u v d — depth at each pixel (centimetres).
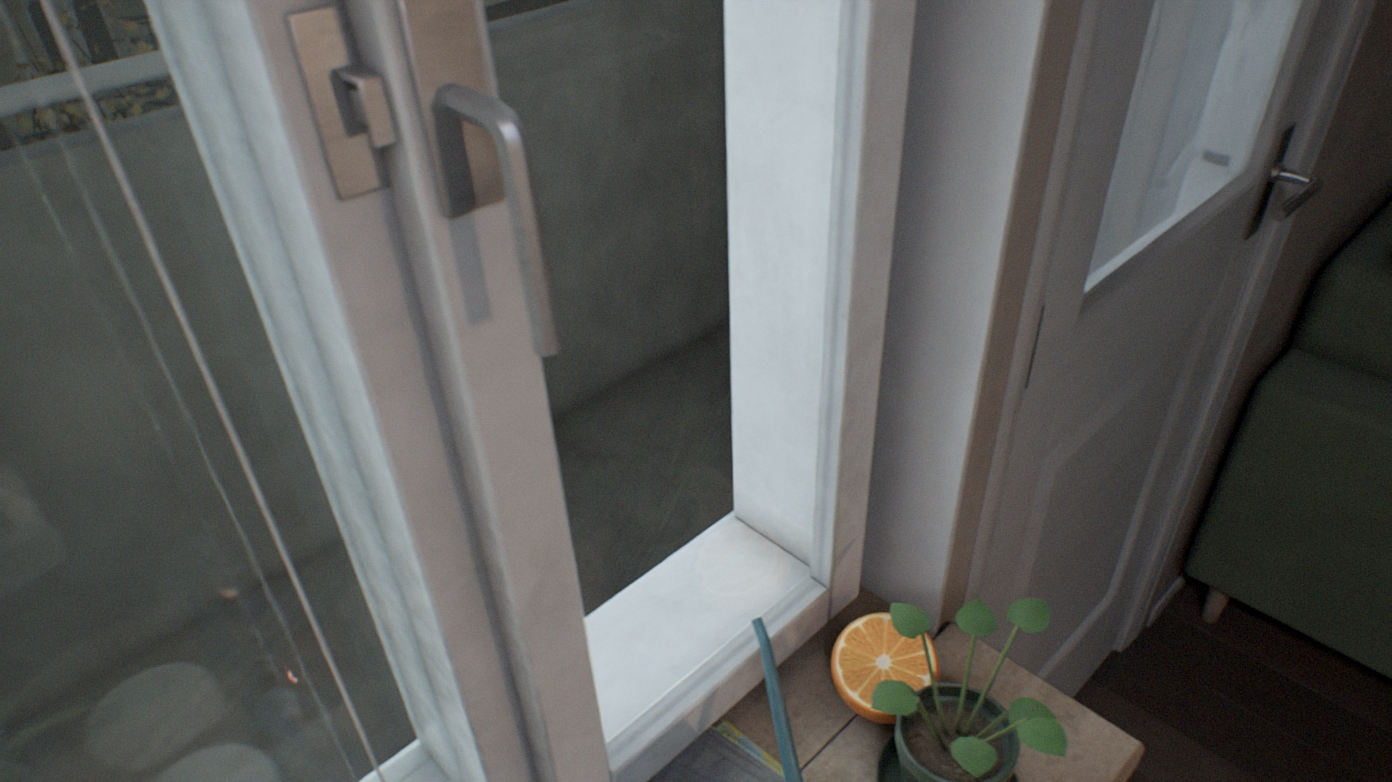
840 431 79.8
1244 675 182.1
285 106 39.5
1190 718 175.1
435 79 39.9
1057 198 74.7
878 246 71.3
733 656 85.3
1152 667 184.3
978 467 86.7
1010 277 74.2
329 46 39.5
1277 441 159.3
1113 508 139.9
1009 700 90.4
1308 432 155.0
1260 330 150.6
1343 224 162.8
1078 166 78.9
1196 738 171.7
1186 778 165.6
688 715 81.3
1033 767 84.8
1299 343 163.7
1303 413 154.1
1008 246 71.6
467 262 45.4
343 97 40.8
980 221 70.8
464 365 48.0
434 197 42.7
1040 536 118.6
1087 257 89.0
